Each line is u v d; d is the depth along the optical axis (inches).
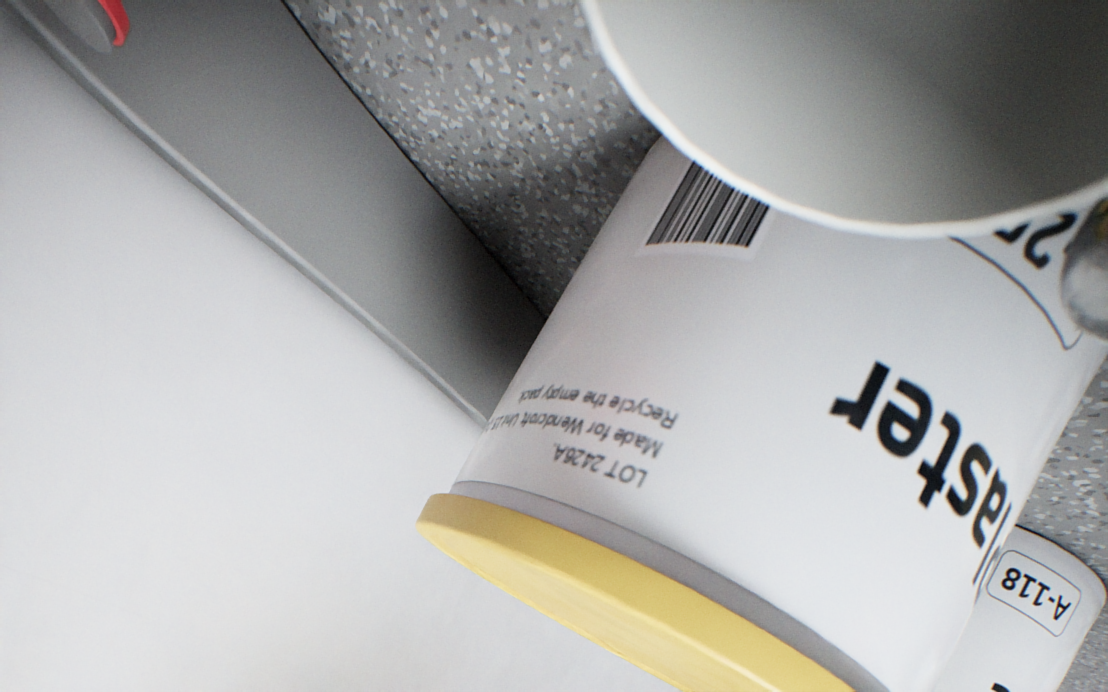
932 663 4.98
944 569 4.61
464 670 14.98
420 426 11.22
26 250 6.43
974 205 2.18
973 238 4.11
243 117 6.82
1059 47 2.12
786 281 4.39
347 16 6.37
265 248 8.13
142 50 5.97
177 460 8.77
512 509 5.12
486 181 8.14
